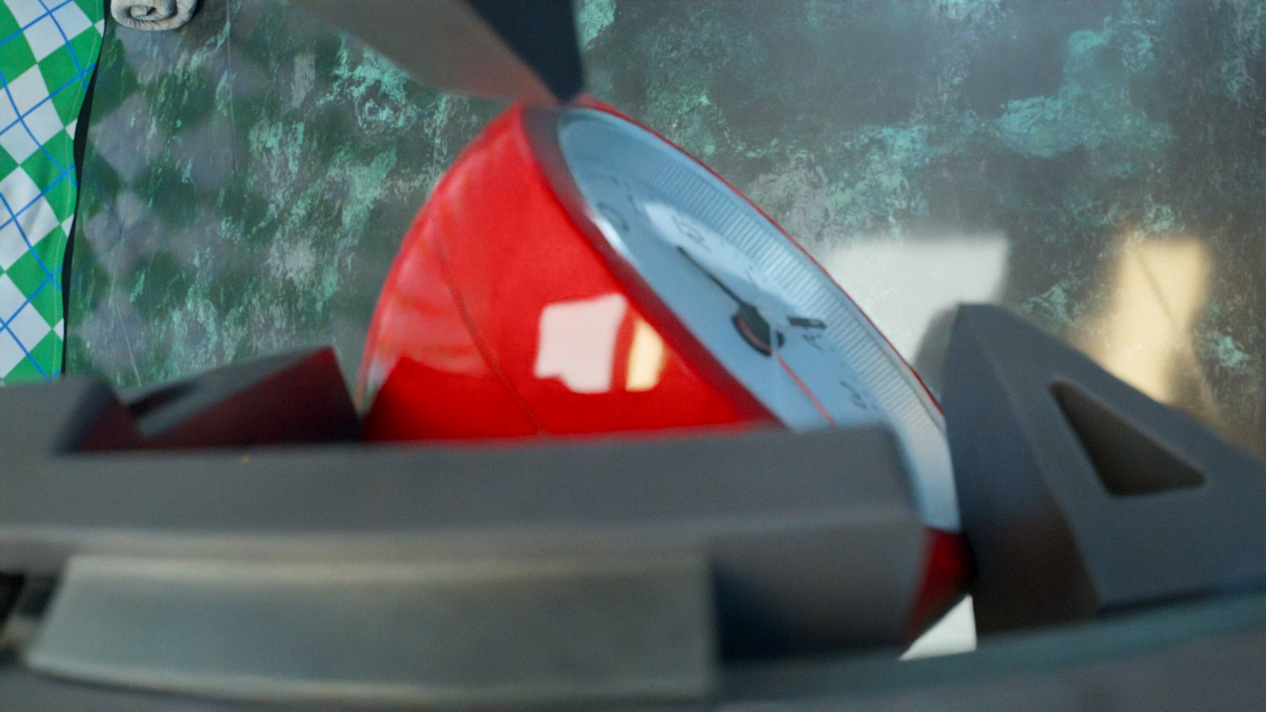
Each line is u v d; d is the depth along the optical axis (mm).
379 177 417
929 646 265
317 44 456
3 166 593
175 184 539
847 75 289
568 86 73
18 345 612
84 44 640
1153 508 70
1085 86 245
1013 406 83
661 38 331
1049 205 251
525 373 85
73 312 636
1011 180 258
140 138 580
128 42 615
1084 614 66
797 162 298
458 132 388
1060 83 250
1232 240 220
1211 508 68
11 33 578
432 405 93
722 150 315
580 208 89
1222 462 73
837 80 291
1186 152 228
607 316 82
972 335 95
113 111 617
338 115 439
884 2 282
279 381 87
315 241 443
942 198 270
